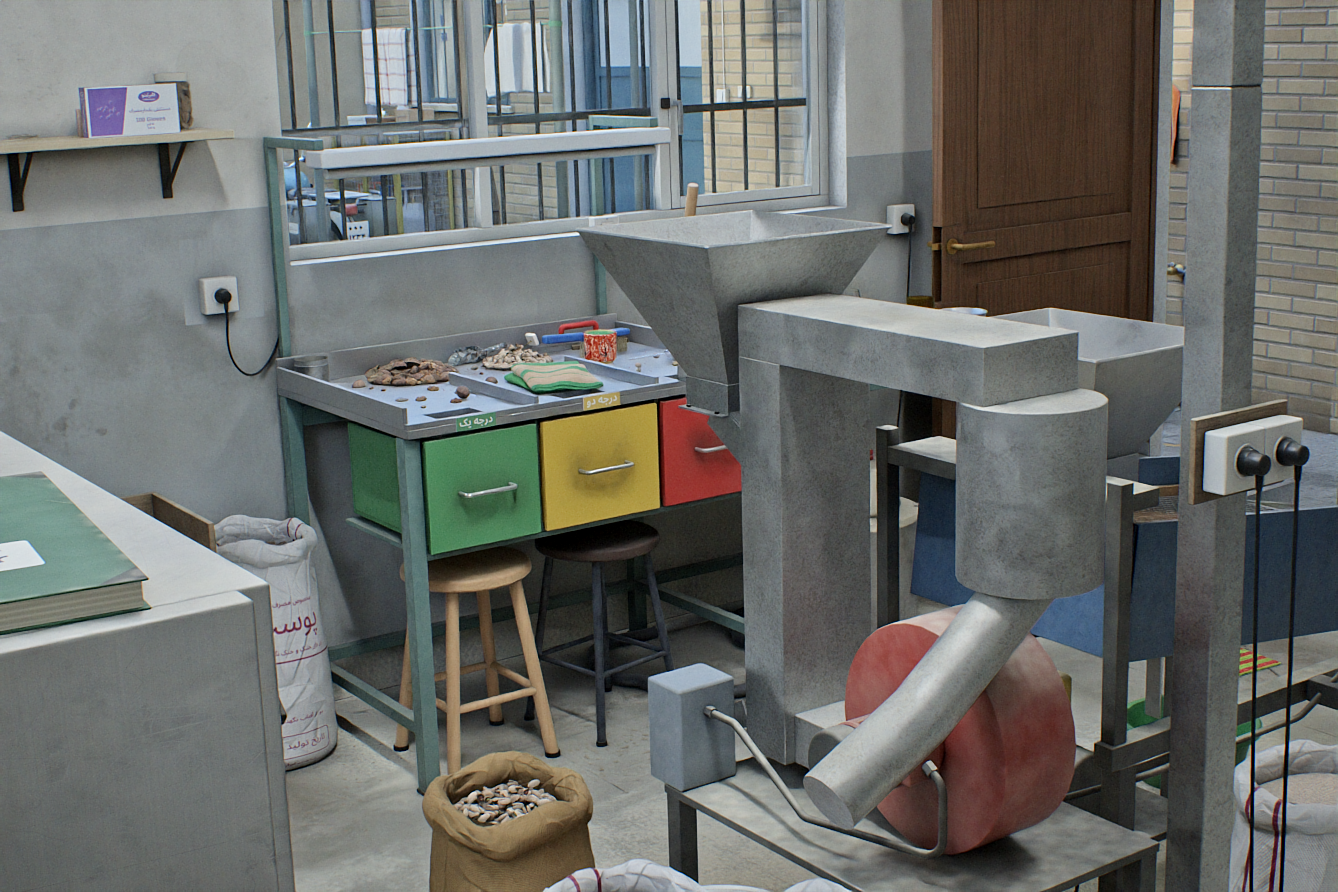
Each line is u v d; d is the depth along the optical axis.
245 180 4.450
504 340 4.889
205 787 1.007
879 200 5.625
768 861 3.827
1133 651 2.968
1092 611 2.999
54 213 4.198
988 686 2.525
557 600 5.086
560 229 5.080
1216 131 2.461
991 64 5.512
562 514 4.262
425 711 4.156
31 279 4.193
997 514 2.411
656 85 5.190
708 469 4.487
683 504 4.481
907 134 5.646
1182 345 2.971
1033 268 5.777
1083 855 2.652
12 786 0.944
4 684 0.933
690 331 2.909
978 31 5.459
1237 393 2.543
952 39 5.387
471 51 4.839
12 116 4.108
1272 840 2.881
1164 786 3.933
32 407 4.243
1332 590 3.262
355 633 4.830
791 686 2.876
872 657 2.708
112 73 4.221
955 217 5.512
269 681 1.047
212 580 1.044
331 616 4.781
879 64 5.535
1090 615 3.003
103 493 1.253
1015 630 2.451
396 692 4.879
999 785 2.523
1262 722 4.484
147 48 4.258
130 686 0.973
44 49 4.124
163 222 4.350
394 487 4.209
